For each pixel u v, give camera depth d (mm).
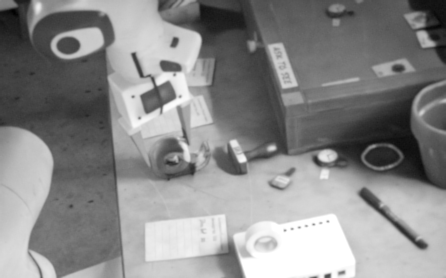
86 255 2582
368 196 1510
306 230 1445
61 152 2907
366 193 1513
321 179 1564
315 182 1560
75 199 2748
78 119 3013
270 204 1537
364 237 1460
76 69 3210
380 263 1419
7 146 1188
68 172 2836
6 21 1397
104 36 1313
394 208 1496
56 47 1315
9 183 1153
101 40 1318
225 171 1607
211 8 1969
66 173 2834
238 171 1589
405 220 1475
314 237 1433
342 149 1609
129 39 1344
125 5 1295
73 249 2604
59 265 2568
